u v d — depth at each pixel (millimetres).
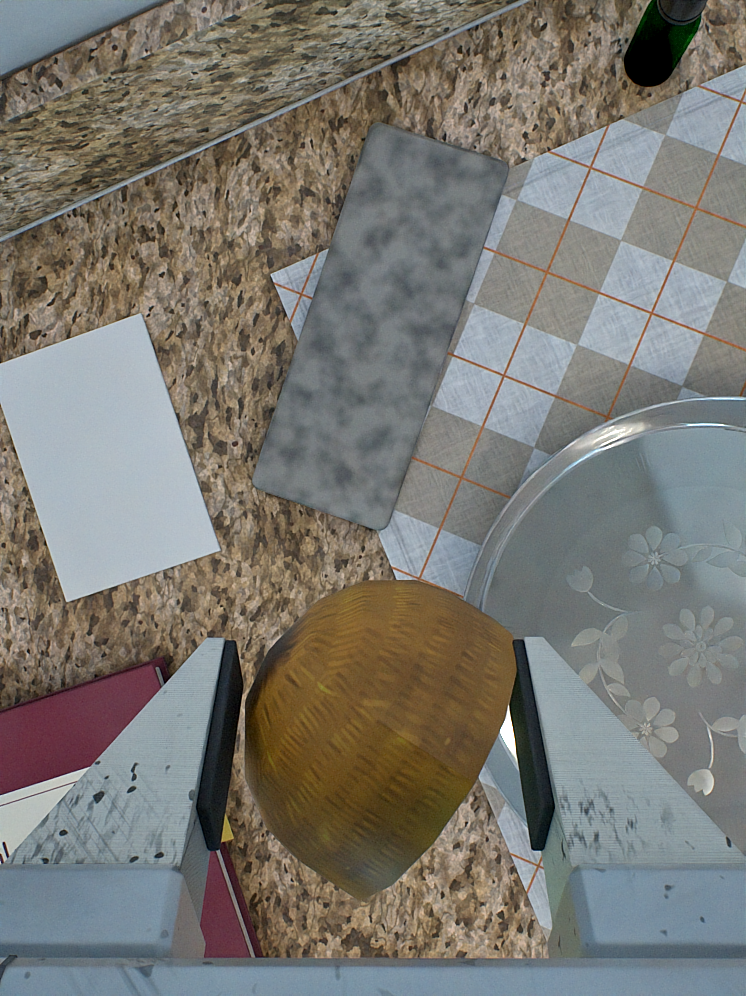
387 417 468
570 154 471
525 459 475
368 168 467
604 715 129
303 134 483
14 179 442
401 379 468
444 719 126
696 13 403
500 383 476
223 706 133
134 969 84
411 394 467
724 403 443
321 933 490
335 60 455
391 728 125
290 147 483
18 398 495
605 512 472
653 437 469
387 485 469
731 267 466
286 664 137
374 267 468
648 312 469
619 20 469
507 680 134
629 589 472
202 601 491
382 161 466
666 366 469
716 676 469
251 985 83
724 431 467
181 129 460
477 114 476
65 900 104
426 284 466
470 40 475
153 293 490
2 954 100
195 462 490
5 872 106
